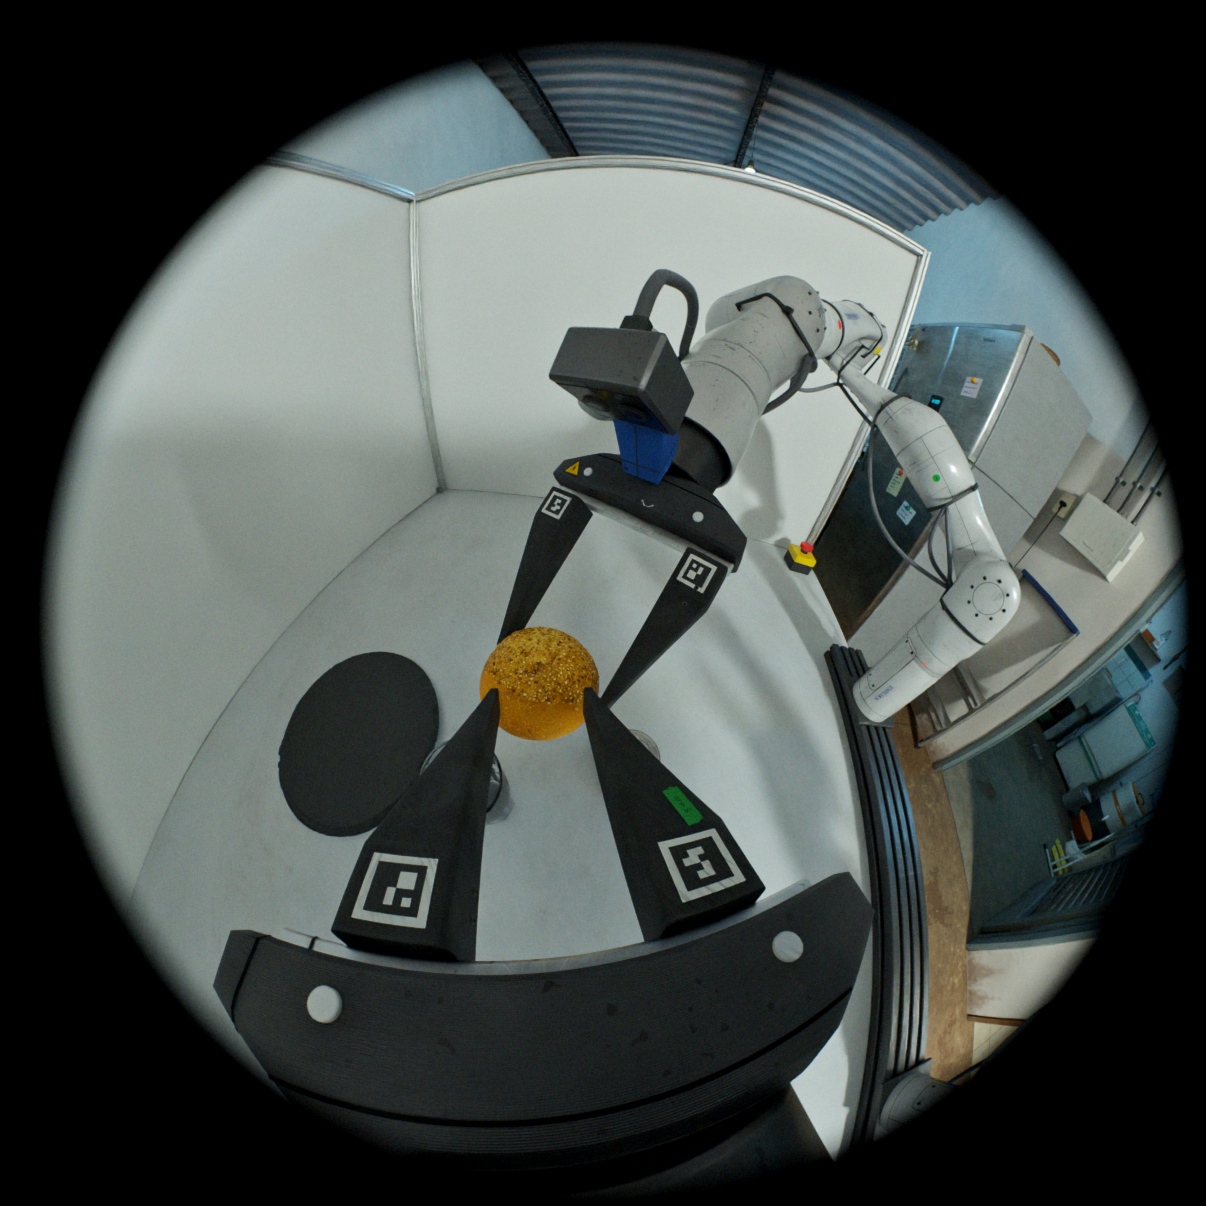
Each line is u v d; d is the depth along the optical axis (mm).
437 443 794
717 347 139
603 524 814
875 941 193
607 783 91
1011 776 921
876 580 1125
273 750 287
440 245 357
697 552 150
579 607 582
